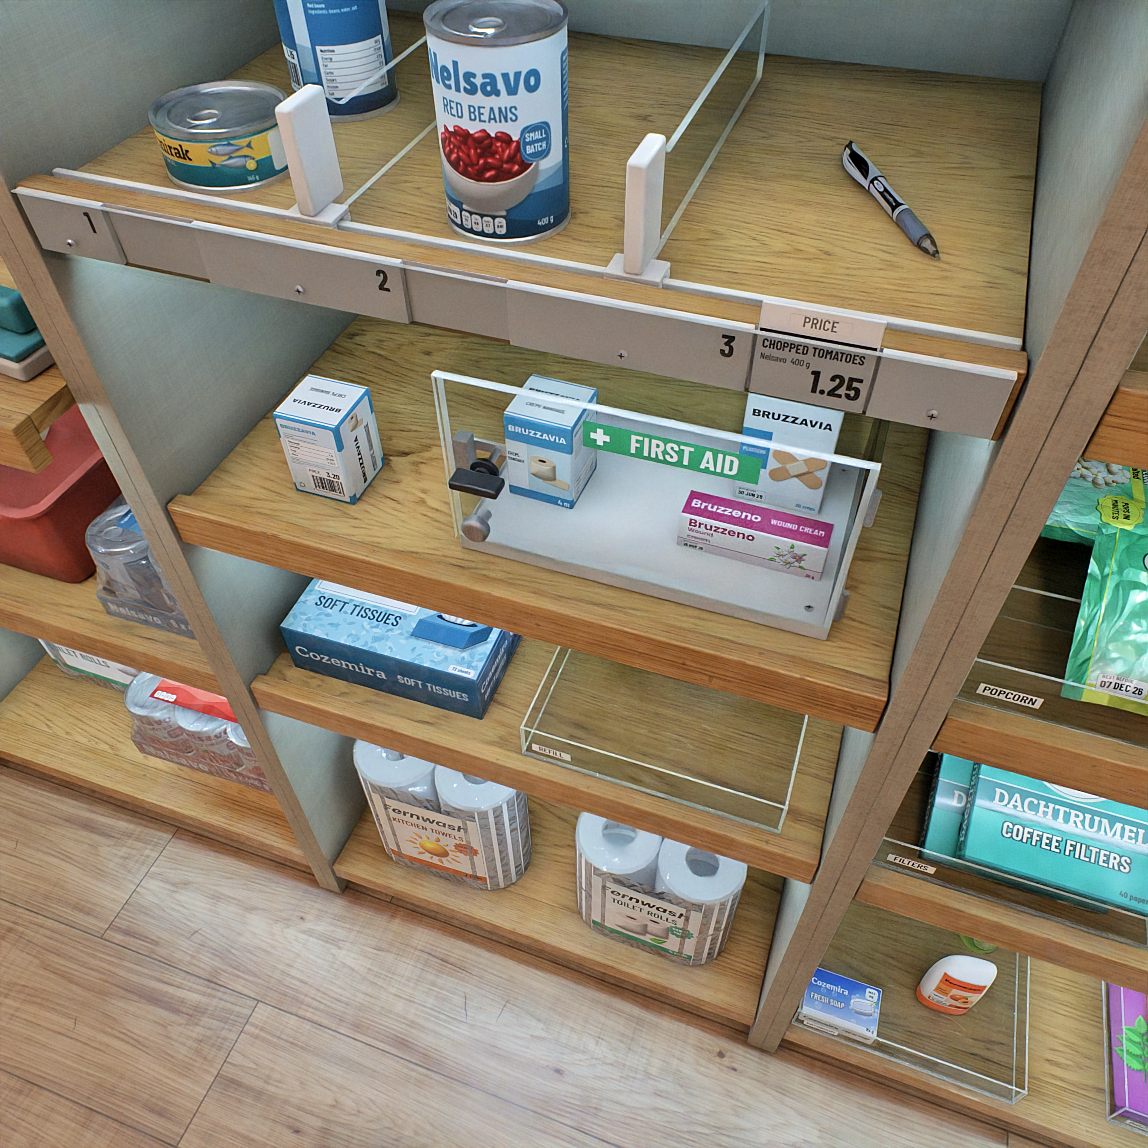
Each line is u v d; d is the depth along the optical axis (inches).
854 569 29.24
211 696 47.74
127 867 54.98
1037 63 27.47
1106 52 18.66
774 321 18.21
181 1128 45.93
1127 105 15.34
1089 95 19.27
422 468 32.64
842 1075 47.22
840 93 27.43
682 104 27.03
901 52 28.41
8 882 54.46
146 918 52.92
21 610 41.14
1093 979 46.66
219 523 30.38
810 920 35.73
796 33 29.00
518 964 50.98
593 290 19.43
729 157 24.67
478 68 18.88
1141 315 15.84
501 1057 47.87
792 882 44.44
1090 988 46.37
